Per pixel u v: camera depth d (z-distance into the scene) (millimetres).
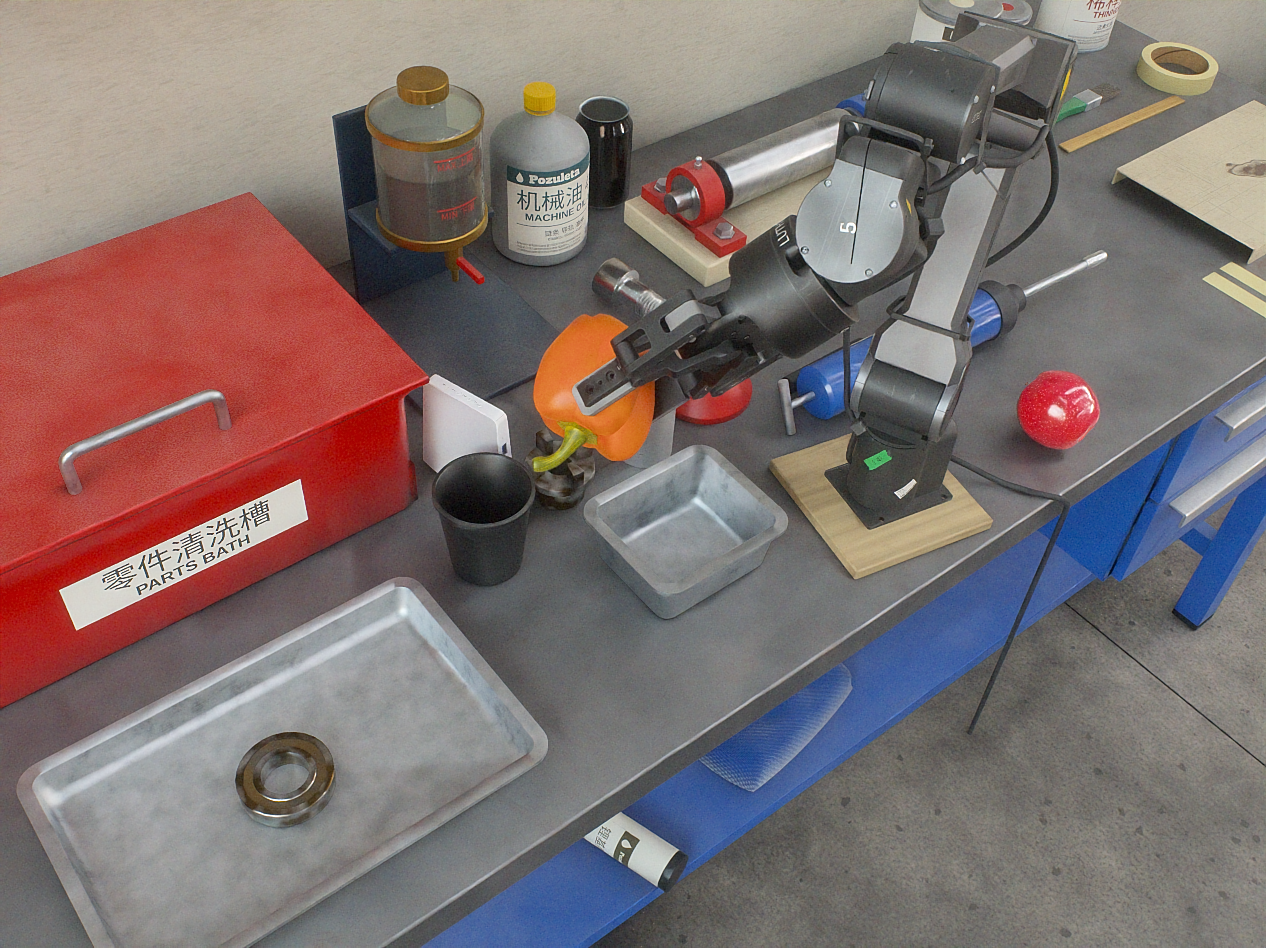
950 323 1070
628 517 1153
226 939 895
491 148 1369
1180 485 1581
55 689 1030
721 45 1633
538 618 1104
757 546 1094
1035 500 1233
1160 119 1737
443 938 1592
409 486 1164
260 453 1004
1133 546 1635
